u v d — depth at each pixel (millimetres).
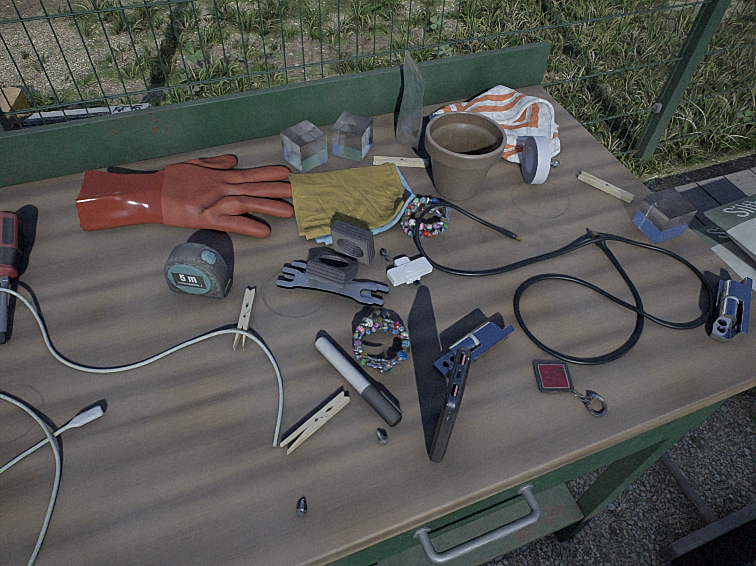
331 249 755
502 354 657
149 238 754
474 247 769
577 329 685
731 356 669
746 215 1673
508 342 668
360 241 695
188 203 744
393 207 792
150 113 808
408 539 647
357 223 772
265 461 562
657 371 651
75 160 817
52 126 774
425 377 632
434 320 685
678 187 2057
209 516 525
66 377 613
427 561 1134
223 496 538
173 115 823
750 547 1318
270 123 895
